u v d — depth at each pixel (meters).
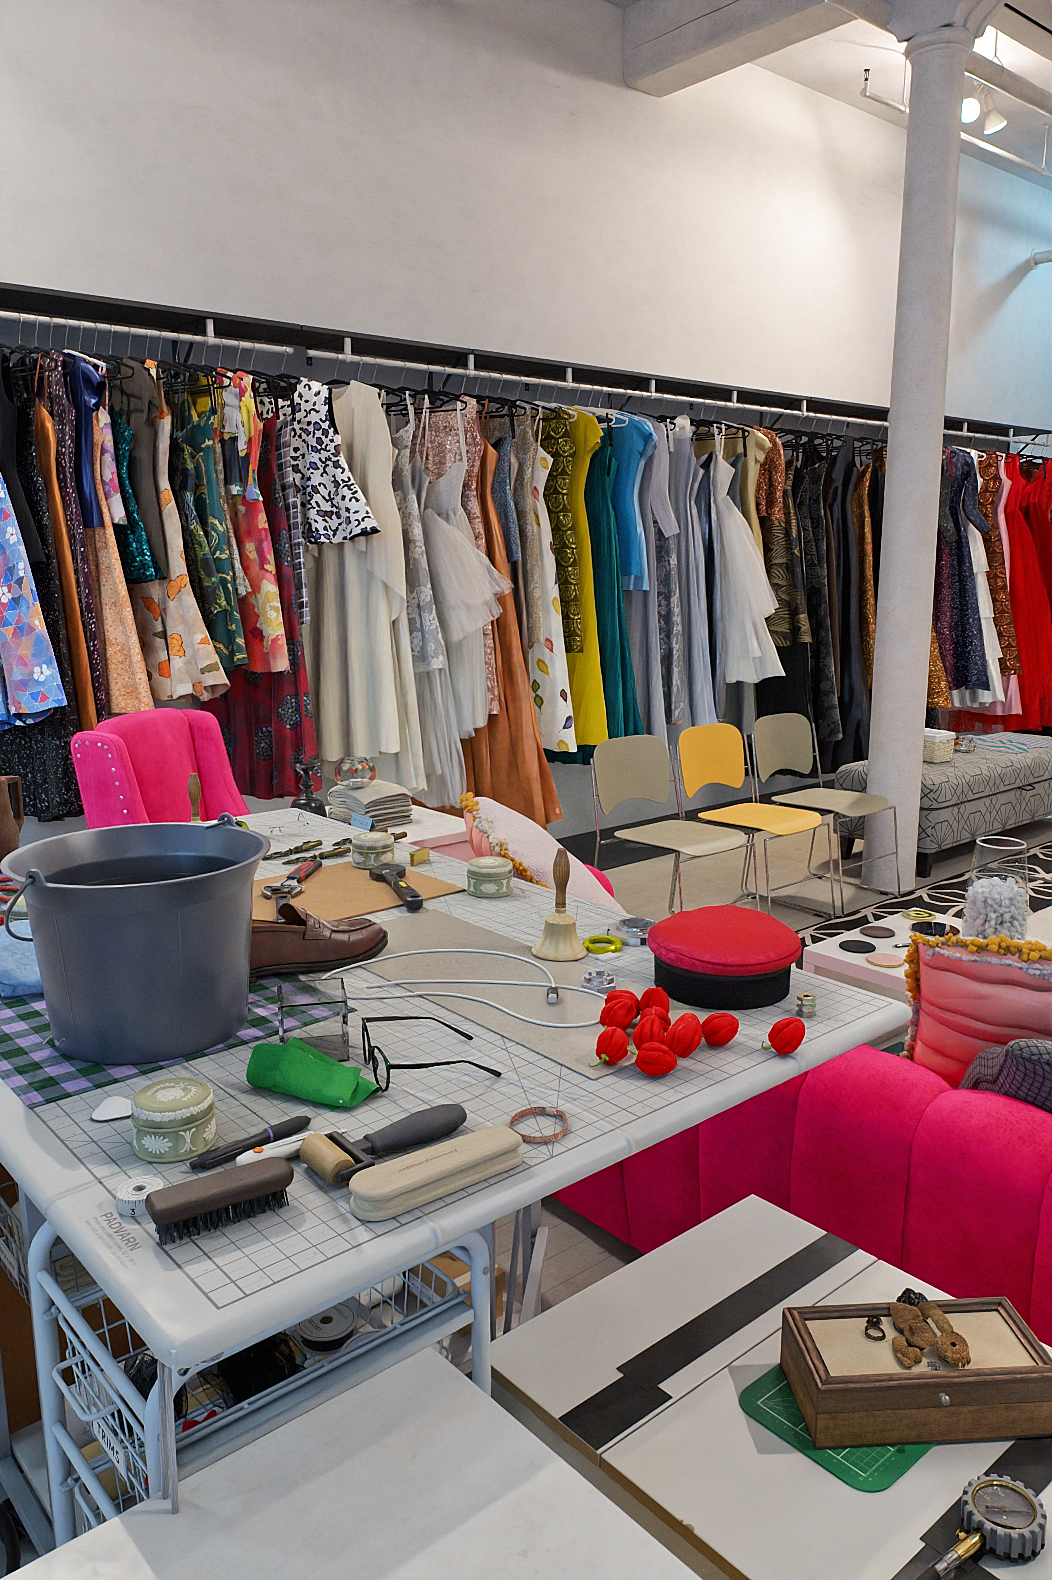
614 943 1.757
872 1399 1.149
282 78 4.650
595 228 5.828
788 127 6.652
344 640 4.900
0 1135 1.188
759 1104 2.095
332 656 4.900
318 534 4.558
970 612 7.587
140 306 4.099
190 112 4.433
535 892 2.034
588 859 5.849
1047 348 8.962
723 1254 1.485
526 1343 1.319
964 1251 1.817
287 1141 1.142
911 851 5.296
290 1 4.624
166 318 4.294
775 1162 2.087
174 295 4.498
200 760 3.990
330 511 4.581
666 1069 1.306
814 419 7.210
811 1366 1.173
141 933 1.304
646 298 6.128
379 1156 1.145
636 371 6.160
